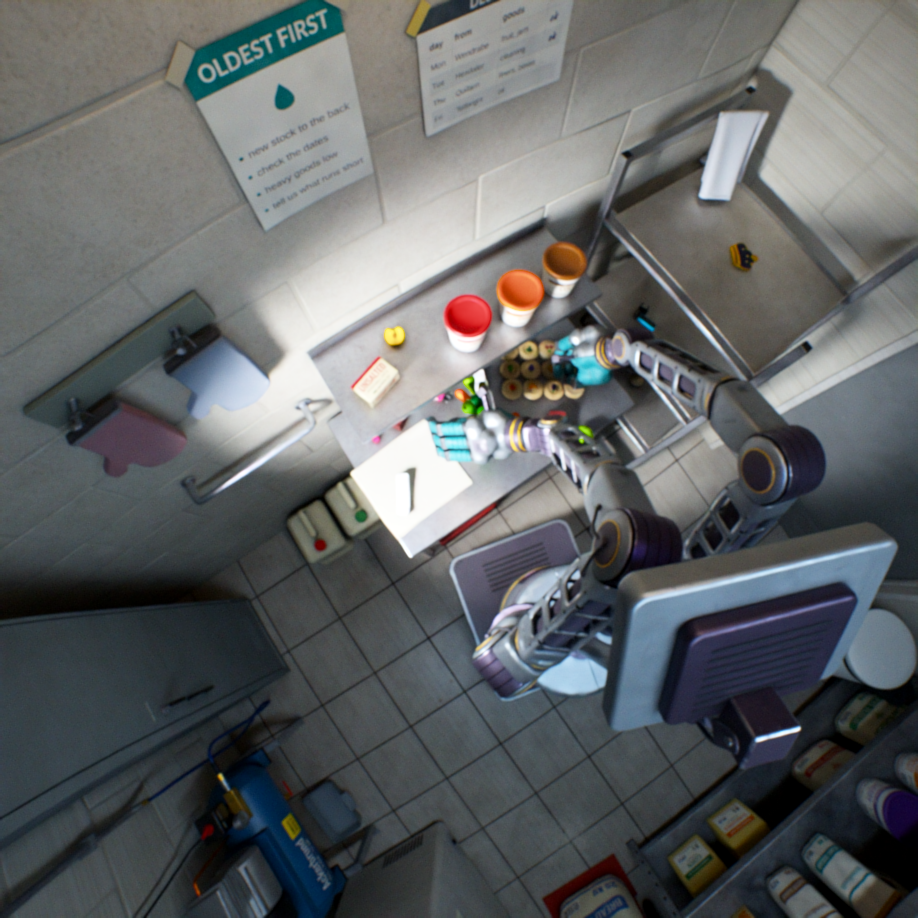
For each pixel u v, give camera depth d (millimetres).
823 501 1940
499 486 1498
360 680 2168
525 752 2096
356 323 1169
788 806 1907
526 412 1550
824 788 1598
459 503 1486
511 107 815
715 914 1493
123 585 1639
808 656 437
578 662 1206
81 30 406
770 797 1916
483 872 1965
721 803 1914
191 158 563
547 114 882
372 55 582
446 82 684
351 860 1974
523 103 821
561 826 2014
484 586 1993
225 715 2117
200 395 923
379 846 1990
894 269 1041
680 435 1563
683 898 1826
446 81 682
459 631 2222
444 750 2098
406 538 1463
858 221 1130
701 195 1231
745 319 1167
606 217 1232
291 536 2314
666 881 1842
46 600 1342
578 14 697
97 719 968
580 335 1186
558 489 2370
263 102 552
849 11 943
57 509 1008
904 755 1590
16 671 862
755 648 416
